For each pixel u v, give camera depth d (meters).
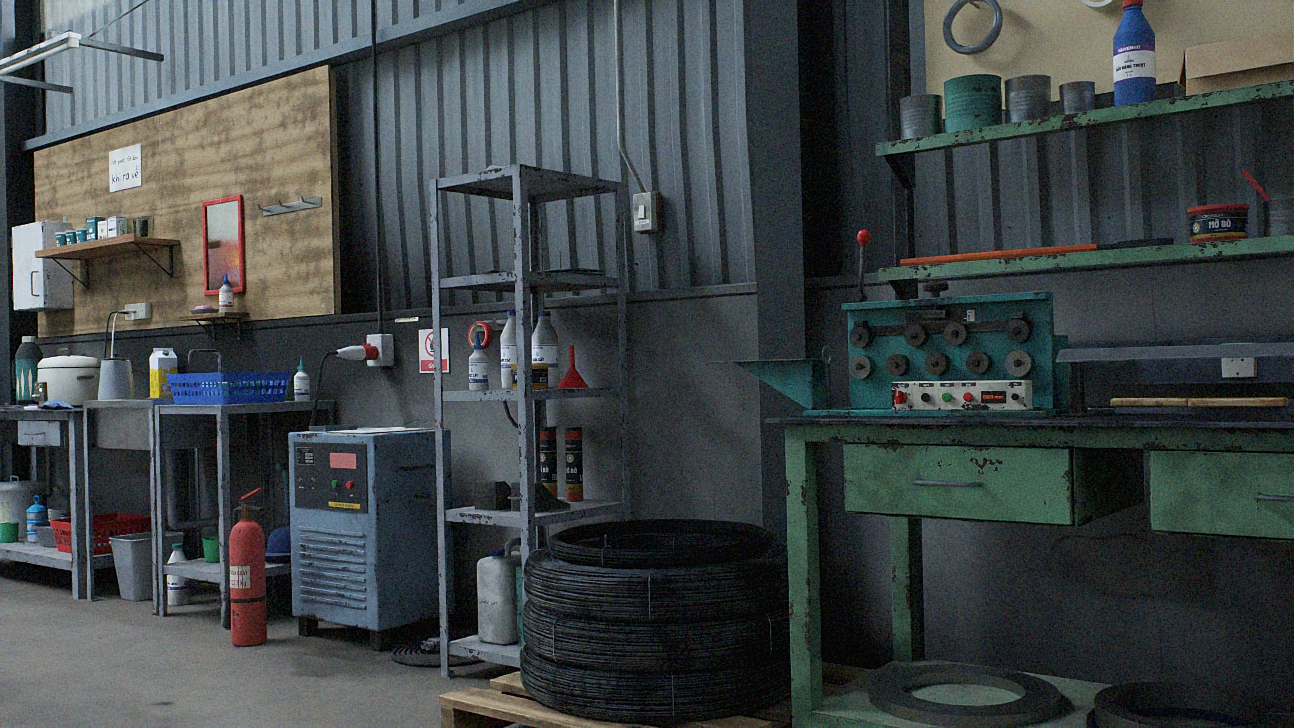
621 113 3.606
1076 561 2.789
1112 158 2.852
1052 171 2.946
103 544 5.041
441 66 4.324
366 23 4.596
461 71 4.246
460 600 4.136
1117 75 2.473
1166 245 2.354
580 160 3.912
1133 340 2.561
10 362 6.100
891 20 2.908
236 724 3.027
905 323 2.451
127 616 4.464
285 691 3.336
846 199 3.311
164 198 5.340
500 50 4.134
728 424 3.410
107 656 3.817
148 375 5.447
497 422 4.008
